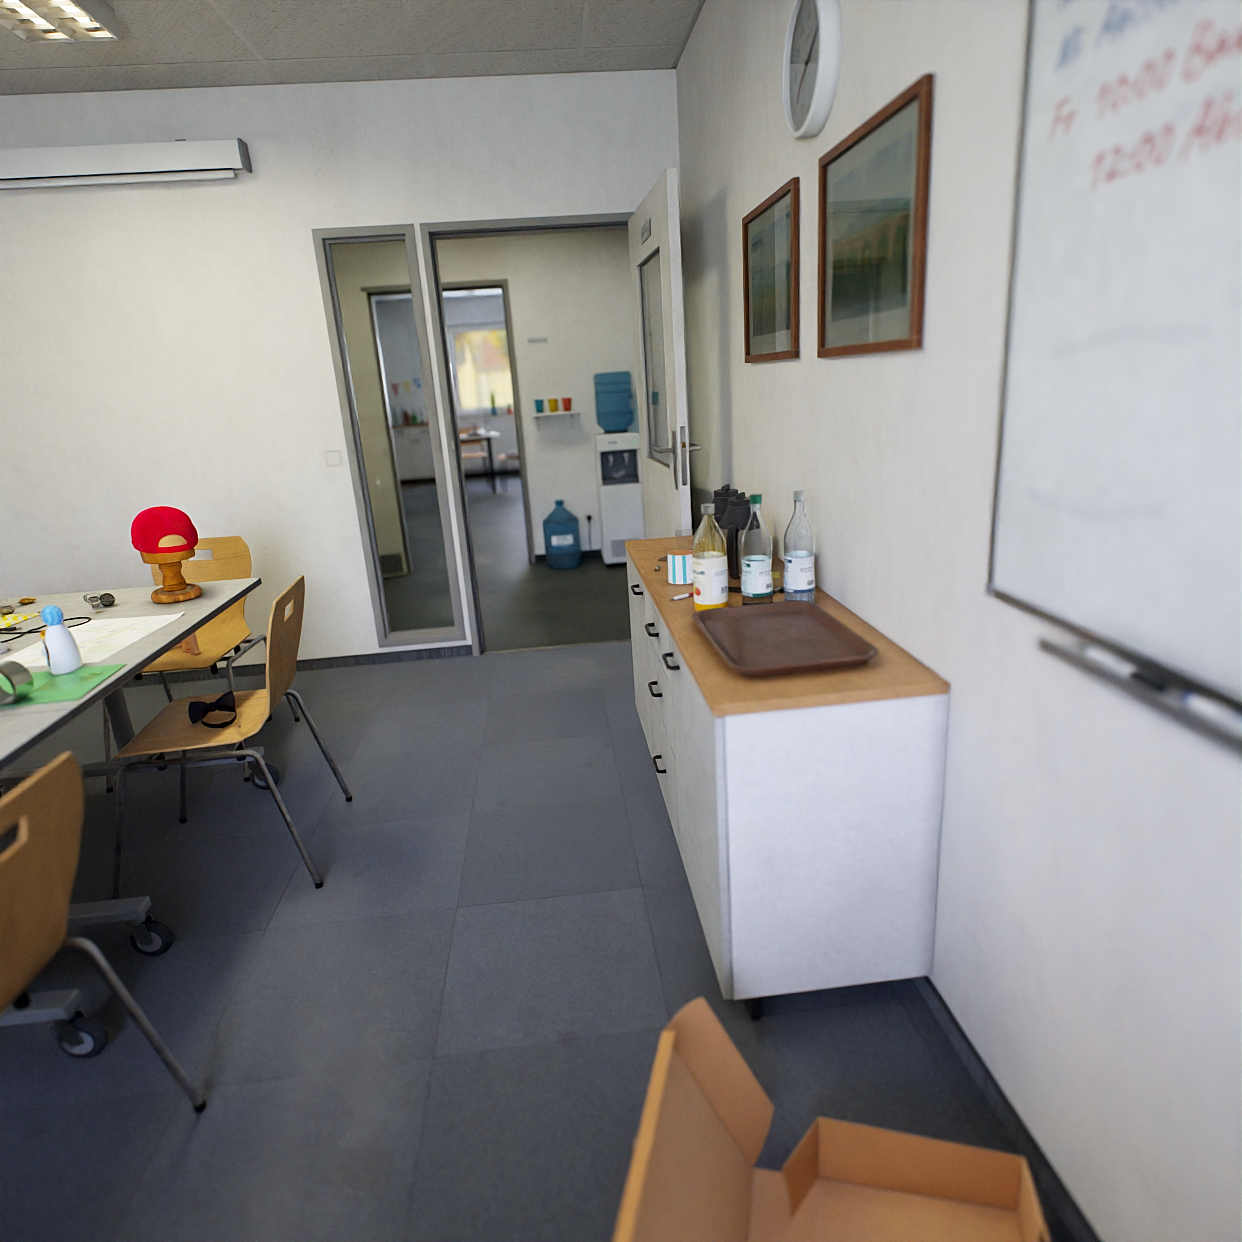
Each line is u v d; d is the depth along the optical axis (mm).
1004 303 1220
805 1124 1467
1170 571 916
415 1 2737
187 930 2129
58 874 1287
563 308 5707
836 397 1948
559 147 3539
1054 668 1178
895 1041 1633
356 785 2858
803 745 1508
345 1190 1403
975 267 1291
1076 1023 1203
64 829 1284
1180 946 977
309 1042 1731
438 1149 1467
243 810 2736
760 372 2595
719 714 1469
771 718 1486
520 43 3131
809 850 1576
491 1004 1803
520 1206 1356
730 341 2956
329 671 4066
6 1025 1662
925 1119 1461
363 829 2565
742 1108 1405
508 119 3490
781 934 1627
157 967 1996
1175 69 847
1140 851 1032
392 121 3450
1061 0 1011
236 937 2088
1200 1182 979
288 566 3946
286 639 2312
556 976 1874
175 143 3312
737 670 1603
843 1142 1350
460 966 1928
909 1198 1324
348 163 3479
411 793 2775
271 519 3875
